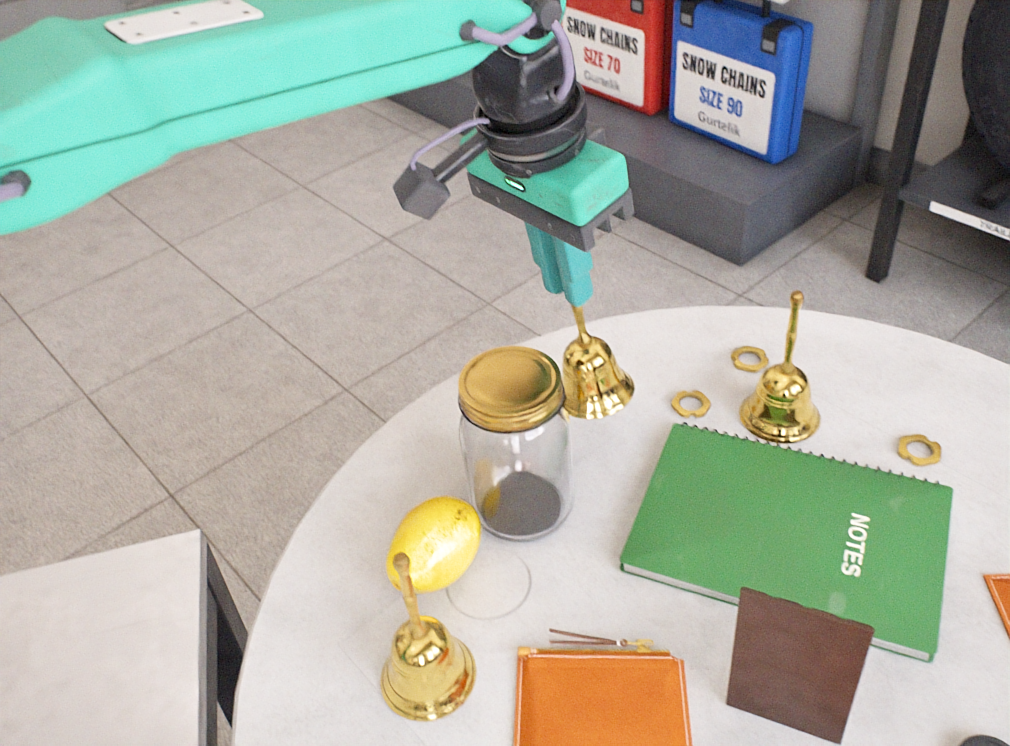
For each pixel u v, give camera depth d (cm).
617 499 73.6
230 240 205.1
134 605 71.2
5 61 39.6
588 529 71.6
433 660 59.5
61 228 214.7
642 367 85.0
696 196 181.5
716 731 58.9
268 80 42.7
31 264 204.2
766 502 70.7
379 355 171.0
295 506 145.0
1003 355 157.1
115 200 222.5
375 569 70.5
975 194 158.1
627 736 58.4
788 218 185.7
